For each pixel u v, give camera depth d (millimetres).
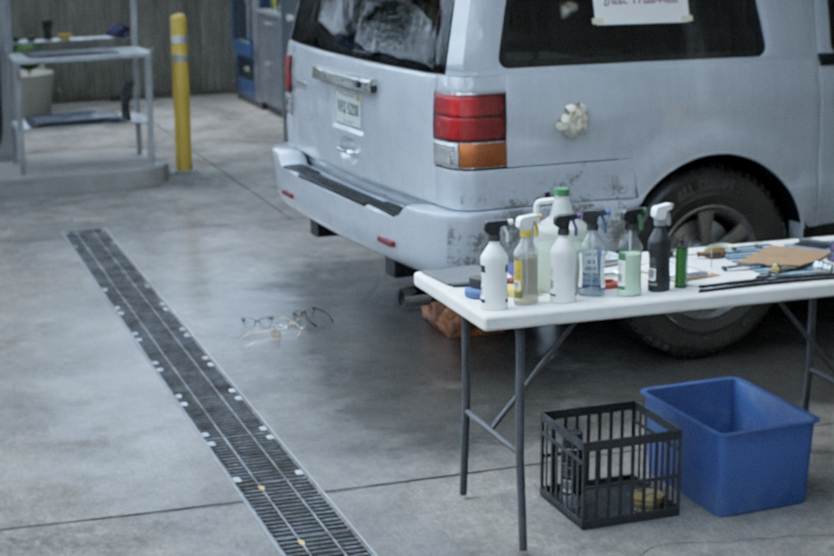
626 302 4724
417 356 6918
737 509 5107
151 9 15461
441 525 5082
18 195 10721
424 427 6010
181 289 8139
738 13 6581
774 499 5150
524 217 4648
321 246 9063
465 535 5000
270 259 8764
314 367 6781
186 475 5538
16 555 4850
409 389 6466
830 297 7830
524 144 6247
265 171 11509
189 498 5326
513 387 6472
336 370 6735
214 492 5380
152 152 11052
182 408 6261
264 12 14223
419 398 6351
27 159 11456
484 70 6156
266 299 7914
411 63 6405
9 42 11058
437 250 6255
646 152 6466
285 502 5290
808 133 6756
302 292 8039
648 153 6470
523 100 6214
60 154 11647
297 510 5239
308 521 5153
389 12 6614
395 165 6617
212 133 13372
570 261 4687
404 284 8173
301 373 6700
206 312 7688
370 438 5898
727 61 6567
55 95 15346
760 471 5101
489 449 5764
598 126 6355
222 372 6726
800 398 6278
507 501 5272
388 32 6601
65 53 10850
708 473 5116
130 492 5378
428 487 5407
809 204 6811
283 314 7631
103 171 10887
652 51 6439
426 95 6308
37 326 7466
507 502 5263
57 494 5357
